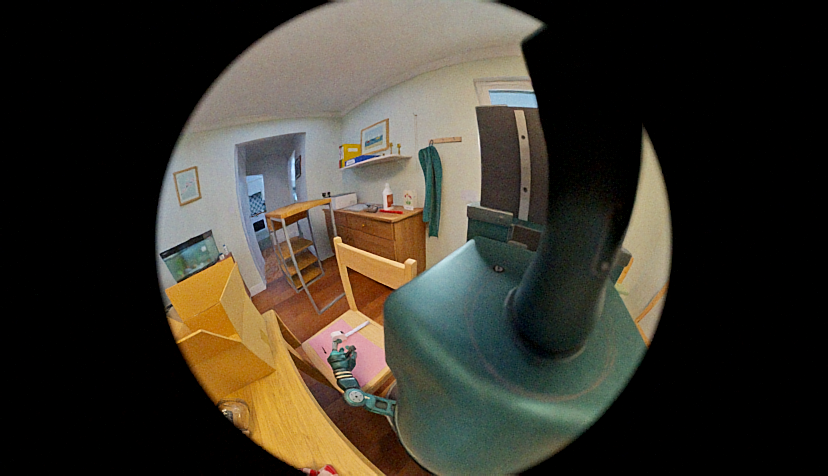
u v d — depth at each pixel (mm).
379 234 1269
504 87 568
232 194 776
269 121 815
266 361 141
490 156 142
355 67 612
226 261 186
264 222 3295
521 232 143
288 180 2729
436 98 901
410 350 64
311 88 707
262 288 1315
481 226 178
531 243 137
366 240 1433
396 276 479
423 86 885
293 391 125
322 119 1446
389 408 222
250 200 2919
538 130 86
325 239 2175
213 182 491
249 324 169
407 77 880
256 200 3143
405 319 77
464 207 1205
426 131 1119
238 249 978
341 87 901
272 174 2331
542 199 117
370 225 1305
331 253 2296
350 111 1534
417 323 73
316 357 438
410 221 1291
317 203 1069
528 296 54
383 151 1480
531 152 105
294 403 100
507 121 106
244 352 99
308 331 971
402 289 98
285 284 1535
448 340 61
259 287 1271
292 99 733
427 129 1104
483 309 77
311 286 1577
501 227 160
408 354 64
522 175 121
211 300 120
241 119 465
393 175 1521
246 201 1354
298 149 1706
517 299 65
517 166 124
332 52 334
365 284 1681
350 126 1642
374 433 290
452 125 966
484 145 141
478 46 334
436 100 913
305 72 435
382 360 490
